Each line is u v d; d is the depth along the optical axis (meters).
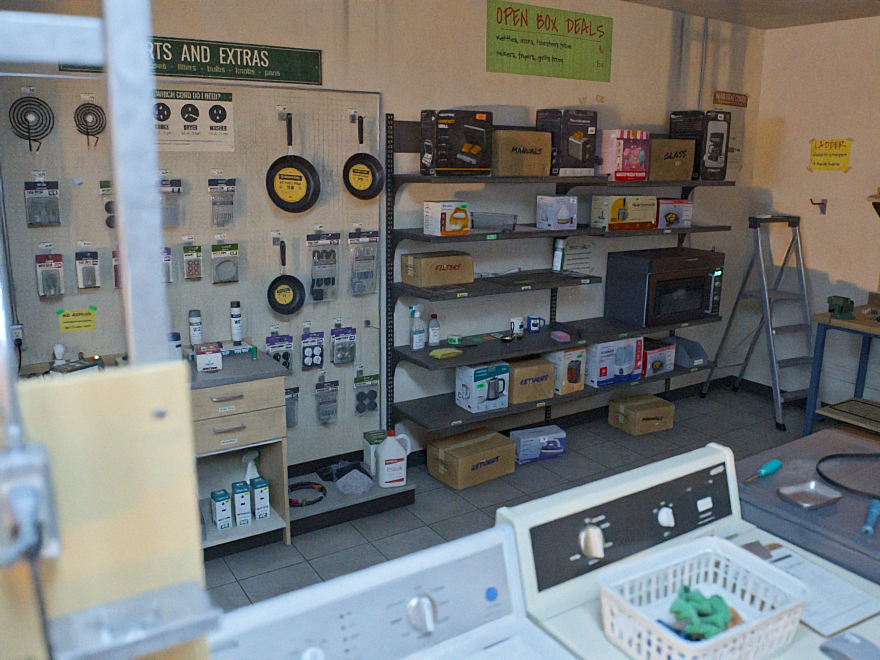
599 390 4.531
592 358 4.551
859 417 4.665
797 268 5.312
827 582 1.604
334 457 4.059
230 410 3.172
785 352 5.600
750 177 5.654
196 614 0.762
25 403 0.694
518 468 4.402
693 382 5.768
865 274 5.004
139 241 0.740
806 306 5.273
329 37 3.587
